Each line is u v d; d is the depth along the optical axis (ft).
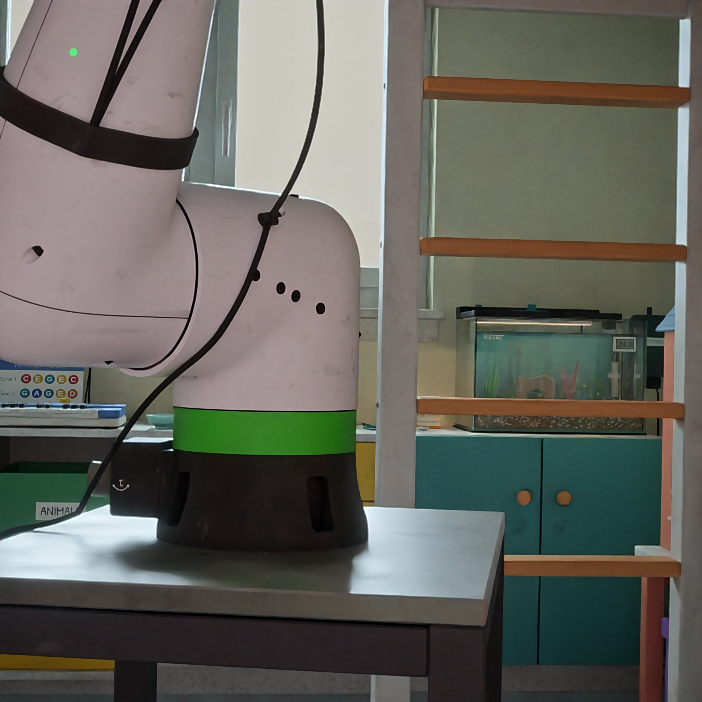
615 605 9.981
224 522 2.946
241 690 9.832
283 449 2.970
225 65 11.339
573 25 11.321
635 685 10.173
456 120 11.222
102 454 10.827
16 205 2.528
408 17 6.368
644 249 6.452
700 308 6.493
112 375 10.942
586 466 9.968
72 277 2.574
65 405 9.820
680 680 6.475
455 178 11.218
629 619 9.991
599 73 11.340
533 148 11.282
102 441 10.827
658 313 11.374
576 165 11.316
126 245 2.603
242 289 2.831
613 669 10.158
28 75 2.488
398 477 6.350
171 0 2.454
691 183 6.494
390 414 6.348
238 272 2.836
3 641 2.533
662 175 11.385
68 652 2.514
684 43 6.588
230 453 2.972
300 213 3.052
